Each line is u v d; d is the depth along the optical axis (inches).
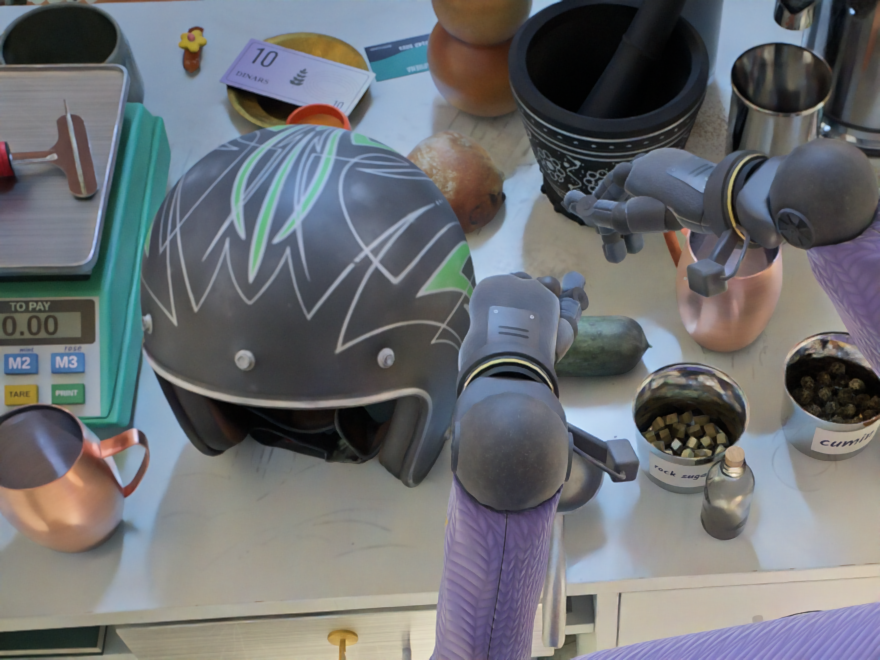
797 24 39.06
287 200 33.13
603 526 41.00
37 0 88.32
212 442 39.35
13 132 42.04
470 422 28.32
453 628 31.89
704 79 42.63
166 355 34.20
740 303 41.42
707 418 42.57
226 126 48.72
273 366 33.20
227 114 49.01
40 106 42.63
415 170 36.59
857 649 25.12
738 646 25.31
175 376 34.14
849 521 41.39
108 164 41.14
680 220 34.78
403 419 37.39
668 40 44.54
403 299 34.33
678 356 44.29
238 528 40.54
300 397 33.71
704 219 34.31
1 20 51.04
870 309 32.52
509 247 46.35
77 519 37.70
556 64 45.30
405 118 49.22
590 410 43.10
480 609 31.09
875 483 42.10
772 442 42.73
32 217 40.36
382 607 40.74
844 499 41.78
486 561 29.88
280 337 32.93
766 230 32.36
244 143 34.90
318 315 33.03
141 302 35.28
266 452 41.91
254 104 48.98
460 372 30.96
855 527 41.29
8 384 40.25
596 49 45.66
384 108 49.43
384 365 34.43
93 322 40.49
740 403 40.72
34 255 39.65
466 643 31.94
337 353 33.53
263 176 33.49
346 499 41.17
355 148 35.27
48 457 39.88
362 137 36.36
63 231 40.13
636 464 31.49
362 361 34.00
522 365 30.53
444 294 35.69
